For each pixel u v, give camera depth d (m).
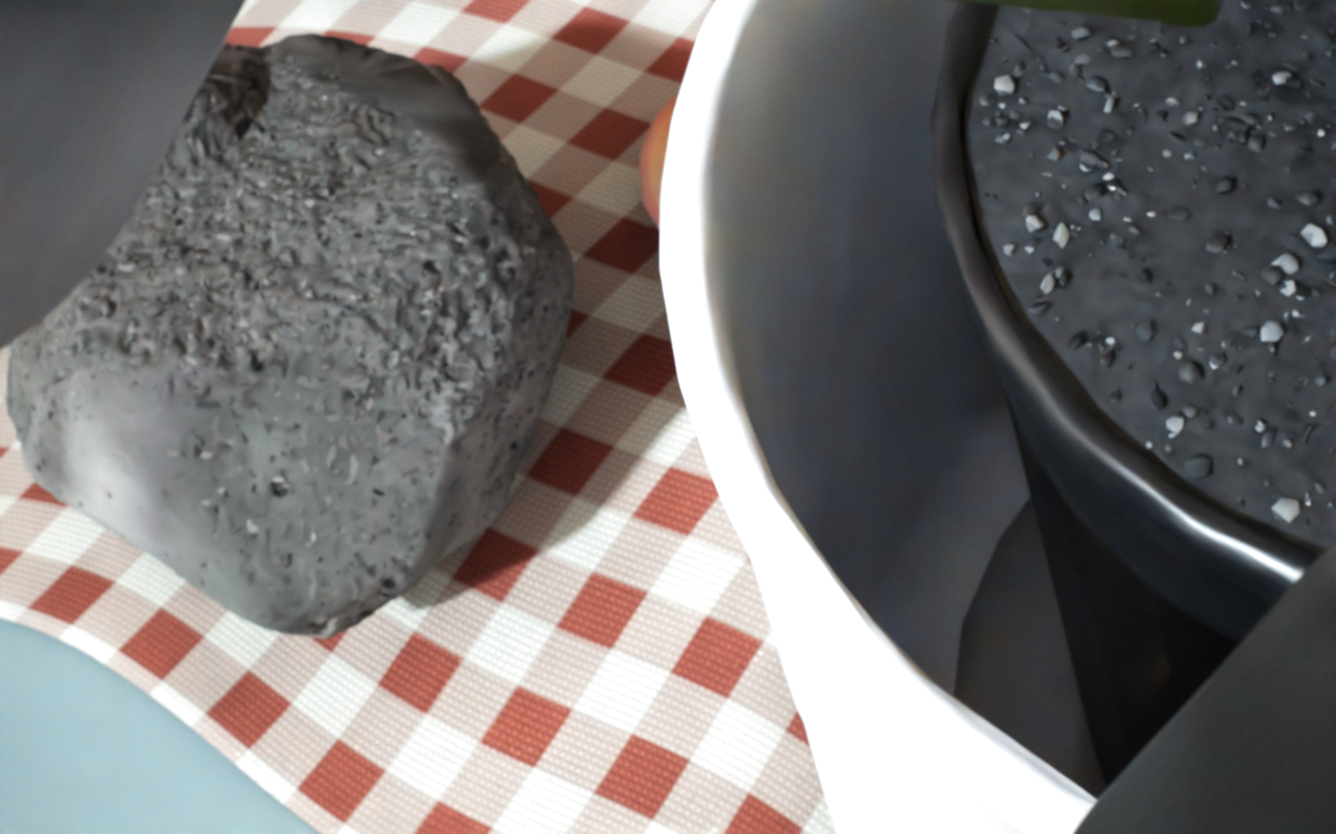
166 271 0.284
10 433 0.360
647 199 0.342
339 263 0.283
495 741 0.306
